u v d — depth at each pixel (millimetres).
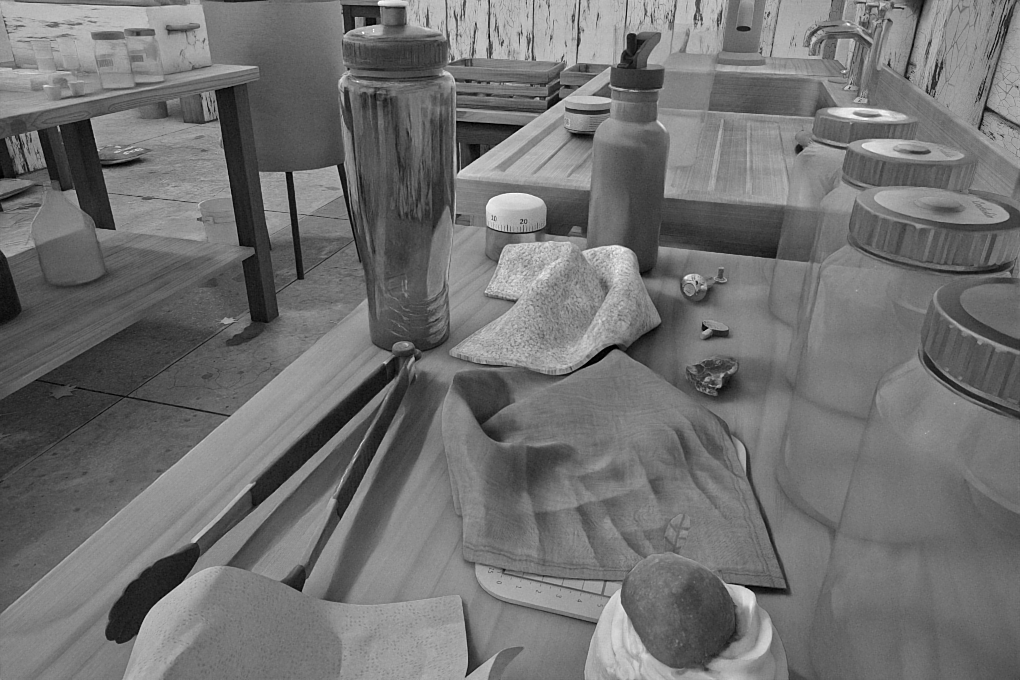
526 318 579
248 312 2670
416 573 372
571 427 471
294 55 2638
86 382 2213
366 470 434
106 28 2051
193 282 2194
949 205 351
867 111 580
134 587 329
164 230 3454
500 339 573
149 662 266
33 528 1643
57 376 2241
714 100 1872
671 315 653
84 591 358
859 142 486
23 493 1750
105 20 2041
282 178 4310
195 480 436
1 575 1517
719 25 2795
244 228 2442
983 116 1229
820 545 395
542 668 323
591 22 2917
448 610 349
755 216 833
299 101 2710
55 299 2064
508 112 2765
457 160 2952
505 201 742
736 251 1470
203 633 281
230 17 2565
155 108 5818
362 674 318
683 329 628
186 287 2167
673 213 858
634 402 494
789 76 1816
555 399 482
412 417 500
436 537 396
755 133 1214
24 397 2132
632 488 428
